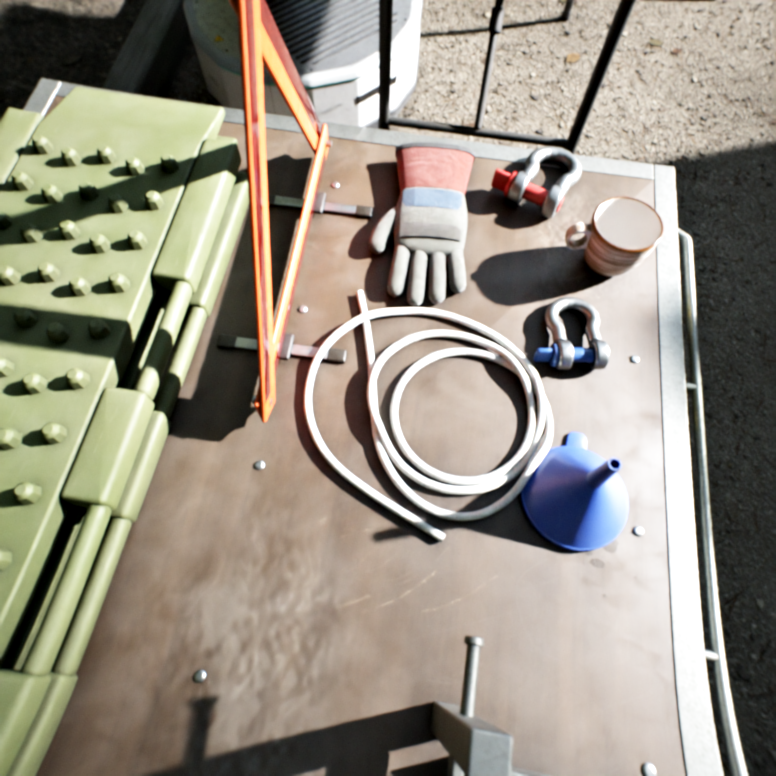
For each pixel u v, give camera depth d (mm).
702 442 708
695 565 617
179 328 665
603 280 774
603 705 562
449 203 785
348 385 703
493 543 625
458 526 632
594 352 695
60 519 569
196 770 537
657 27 1958
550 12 1992
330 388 701
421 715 556
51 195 700
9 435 567
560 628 590
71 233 680
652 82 1850
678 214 1623
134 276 666
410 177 810
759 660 1146
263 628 586
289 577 607
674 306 756
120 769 538
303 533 627
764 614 1182
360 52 1499
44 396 601
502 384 706
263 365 604
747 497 1283
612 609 598
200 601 597
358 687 565
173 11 1793
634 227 760
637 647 584
